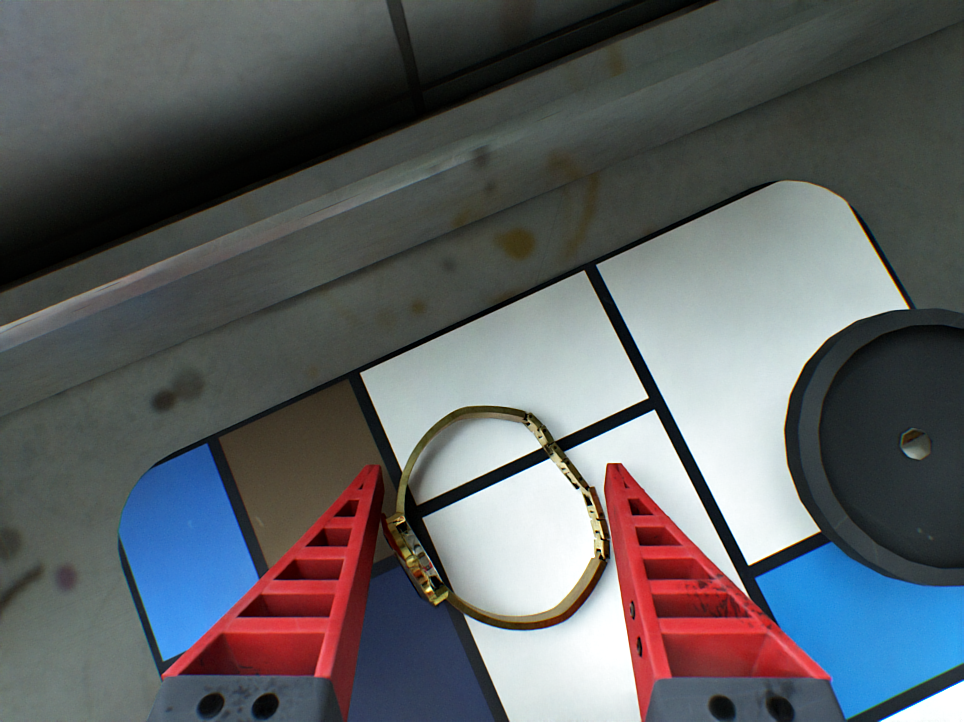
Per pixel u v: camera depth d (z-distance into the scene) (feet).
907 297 0.639
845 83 0.690
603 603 0.606
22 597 0.643
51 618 0.638
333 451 0.638
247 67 0.458
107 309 0.529
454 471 0.631
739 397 0.630
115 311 0.538
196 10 0.396
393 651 0.607
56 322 0.523
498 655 0.603
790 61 0.604
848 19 0.568
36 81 0.399
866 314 0.638
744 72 0.586
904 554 0.495
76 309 0.521
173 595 0.624
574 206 0.681
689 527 0.614
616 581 0.609
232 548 0.628
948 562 0.492
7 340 0.521
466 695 0.599
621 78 0.528
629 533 0.513
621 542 0.517
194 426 0.662
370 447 0.638
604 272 0.655
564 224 0.679
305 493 0.633
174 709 0.401
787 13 0.532
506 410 0.601
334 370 0.665
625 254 0.657
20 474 0.662
